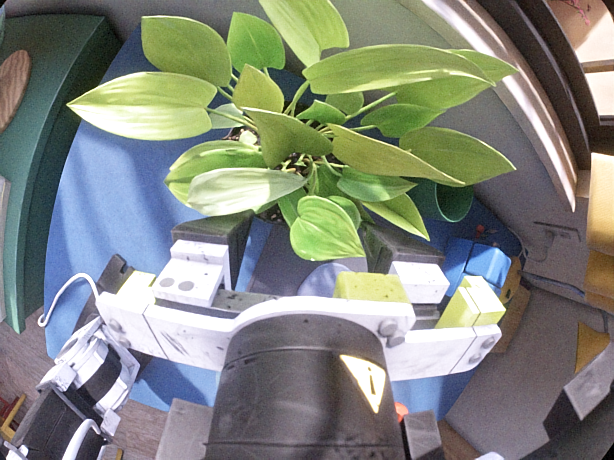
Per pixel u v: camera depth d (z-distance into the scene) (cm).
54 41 17.1
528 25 10.3
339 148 13.2
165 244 29.1
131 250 27.8
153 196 27.8
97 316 21.5
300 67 30.9
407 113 12.2
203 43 9.0
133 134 10.0
